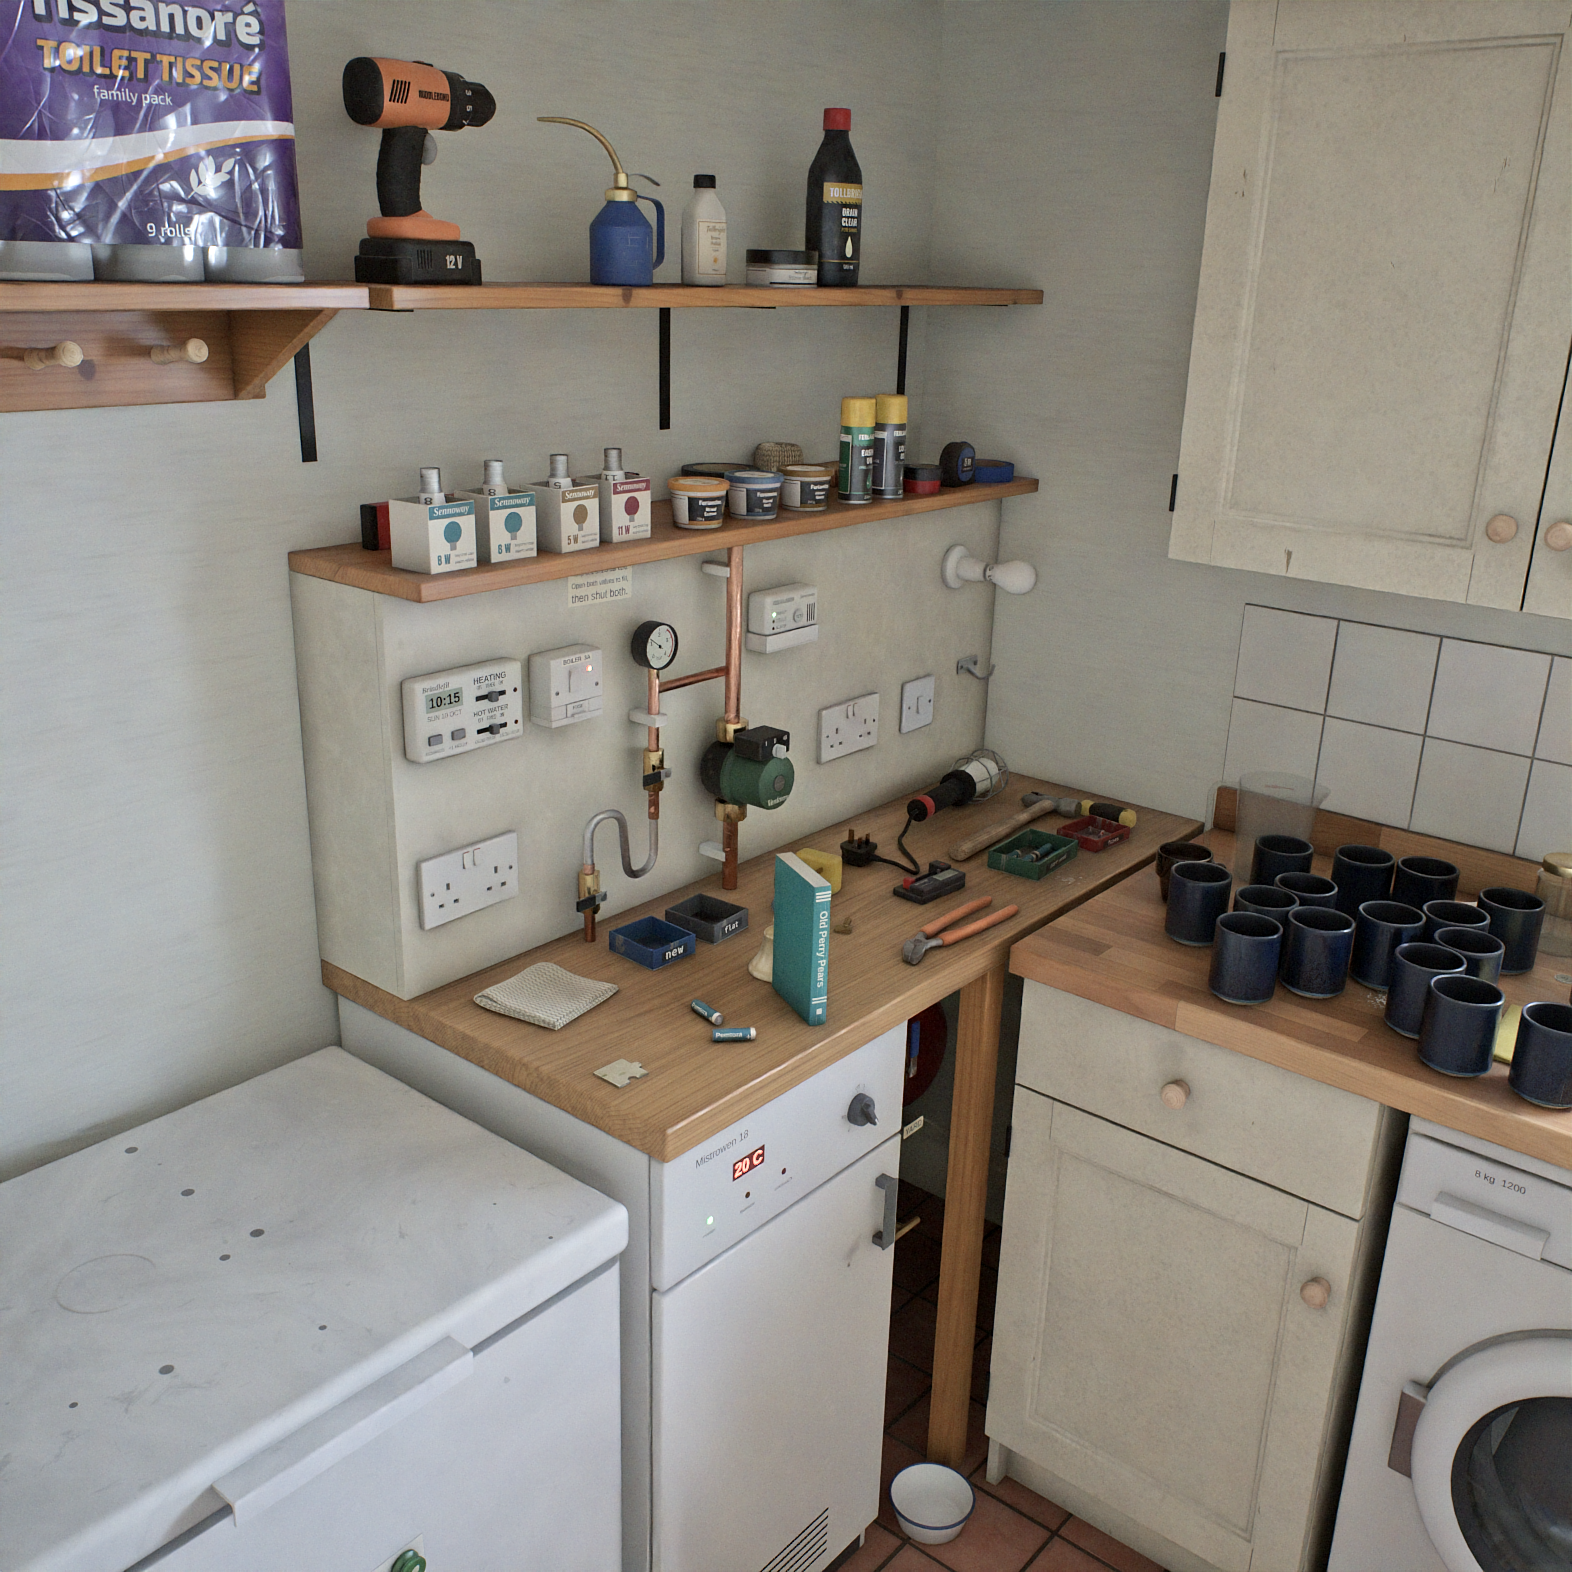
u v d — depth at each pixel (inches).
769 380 93.03
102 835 66.47
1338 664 91.14
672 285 79.04
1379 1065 69.56
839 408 98.88
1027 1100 83.35
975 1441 96.59
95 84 52.88
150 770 67.50
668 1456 69.24
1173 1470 83.44
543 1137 68.86
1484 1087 67.97
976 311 101.34
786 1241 72.77
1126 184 92.77
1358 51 71.33
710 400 89.46
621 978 75.64
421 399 73.95
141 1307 55.65
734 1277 70.02
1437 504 73.96
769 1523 77.76
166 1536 48.01
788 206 90.77
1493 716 86.21
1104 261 94.82
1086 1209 82.99
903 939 80.92
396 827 69.87
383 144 63.95
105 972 68.10
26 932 64.85
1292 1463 78.01
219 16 55.60
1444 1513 72.92
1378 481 75.47
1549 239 67.99
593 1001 72.71
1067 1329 85.86
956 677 104.18
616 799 80.79
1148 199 92.12
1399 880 82.71
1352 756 91.93
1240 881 89.94
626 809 81.58
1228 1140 75.87
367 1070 71.95
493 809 74.21
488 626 71.31
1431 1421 72.23
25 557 61.21
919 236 101.19
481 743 71.08
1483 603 73.37
